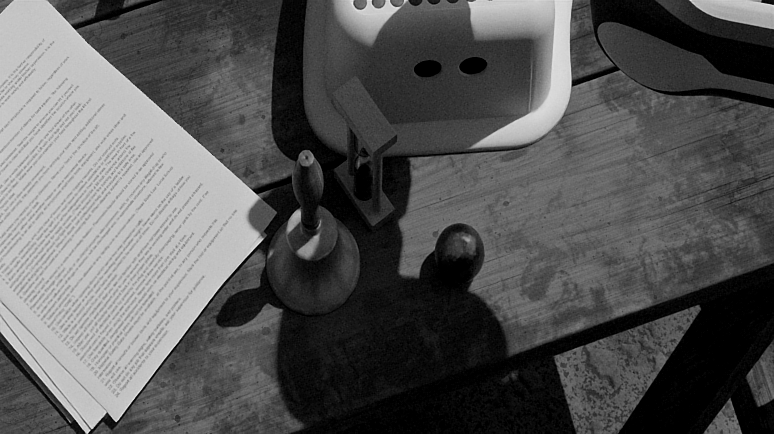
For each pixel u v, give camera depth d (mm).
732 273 1481
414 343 1483
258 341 1498
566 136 1552
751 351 1692
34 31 1638
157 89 1614
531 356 1484
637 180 1527
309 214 1440
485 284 1499
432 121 1555
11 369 1510
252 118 1591
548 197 1528
